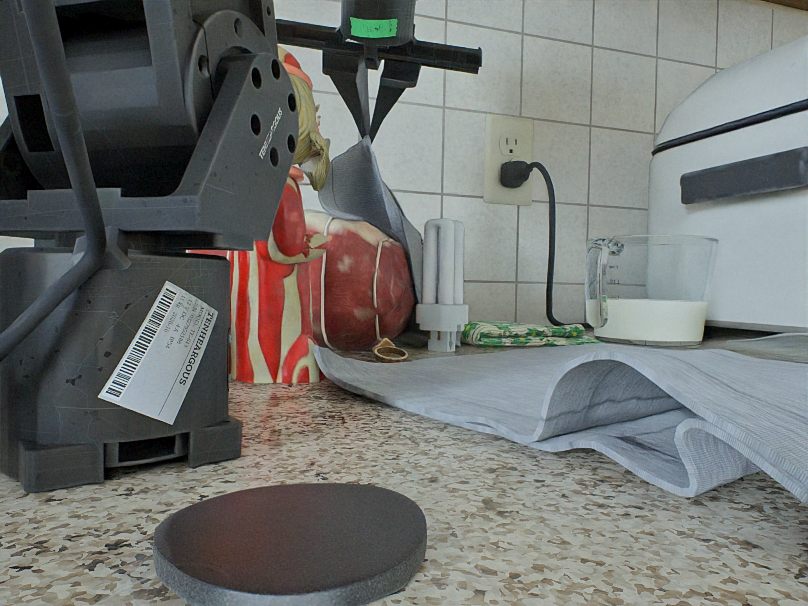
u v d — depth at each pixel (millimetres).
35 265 146
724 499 146
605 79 812
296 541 106
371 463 169
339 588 91
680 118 661
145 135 164
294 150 197
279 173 187
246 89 167
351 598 92
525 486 153
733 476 149
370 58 461
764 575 107
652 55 836
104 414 147
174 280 155
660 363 154
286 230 288
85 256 142
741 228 572
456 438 199
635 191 833
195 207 147
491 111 758
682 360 165
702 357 404
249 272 302
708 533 125
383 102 481
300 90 307
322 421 220
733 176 544
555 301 795
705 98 635
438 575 105
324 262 422
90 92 165
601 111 811
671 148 664
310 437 196
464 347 497
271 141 182
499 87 760
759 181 519
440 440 196
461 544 117
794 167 488
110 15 183
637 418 226
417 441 194
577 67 797
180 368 157
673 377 147
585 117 803
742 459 152
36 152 176
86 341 145
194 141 161
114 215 153
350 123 699
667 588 102
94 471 146
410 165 725
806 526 130
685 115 655
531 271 782
